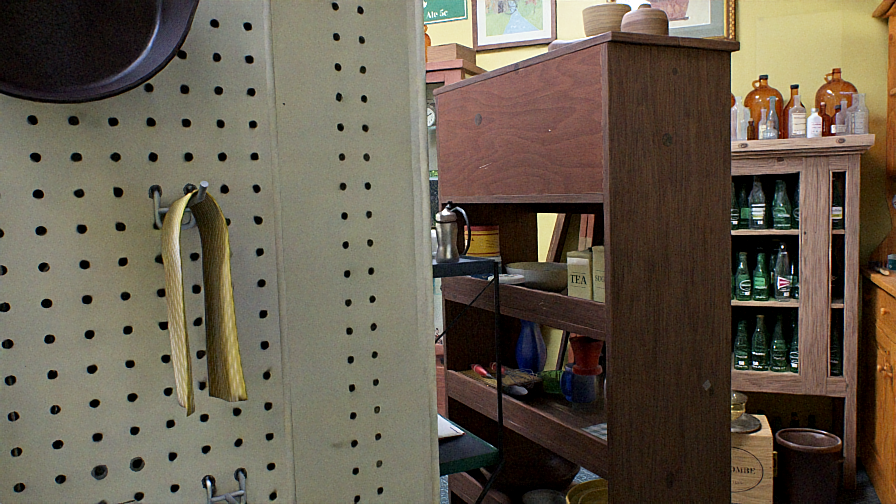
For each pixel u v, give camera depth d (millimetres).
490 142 1755
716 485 1537
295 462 606
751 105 3321
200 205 503
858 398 3266
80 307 516
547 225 3718
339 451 634
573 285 1749
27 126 493
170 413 552
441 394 3565
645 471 1446
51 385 509
